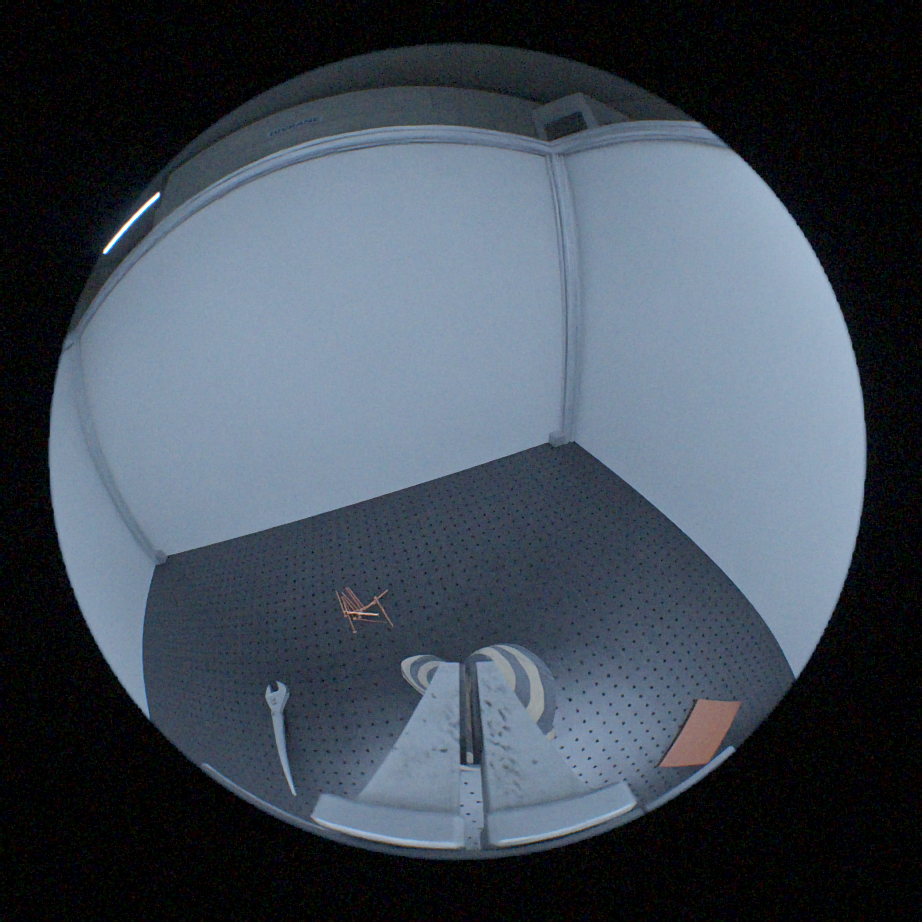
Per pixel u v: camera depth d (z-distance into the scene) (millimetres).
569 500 687
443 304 594
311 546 645
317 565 594
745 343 280
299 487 684
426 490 789
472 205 486
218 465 564
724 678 203
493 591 512
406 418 703
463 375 699
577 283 625
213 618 435
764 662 150
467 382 712
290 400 575
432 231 497
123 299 211
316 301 495
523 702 89
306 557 615
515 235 553
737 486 367
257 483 631
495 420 798
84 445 222
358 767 216
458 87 320
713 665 247
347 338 559
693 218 247
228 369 480
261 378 524
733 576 371
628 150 248
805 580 142
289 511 705
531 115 460
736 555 369
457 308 609
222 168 232
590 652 372
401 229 475
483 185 462
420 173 410
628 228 408
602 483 718
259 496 650
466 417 761
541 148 391
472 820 116
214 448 542
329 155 313
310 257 441
